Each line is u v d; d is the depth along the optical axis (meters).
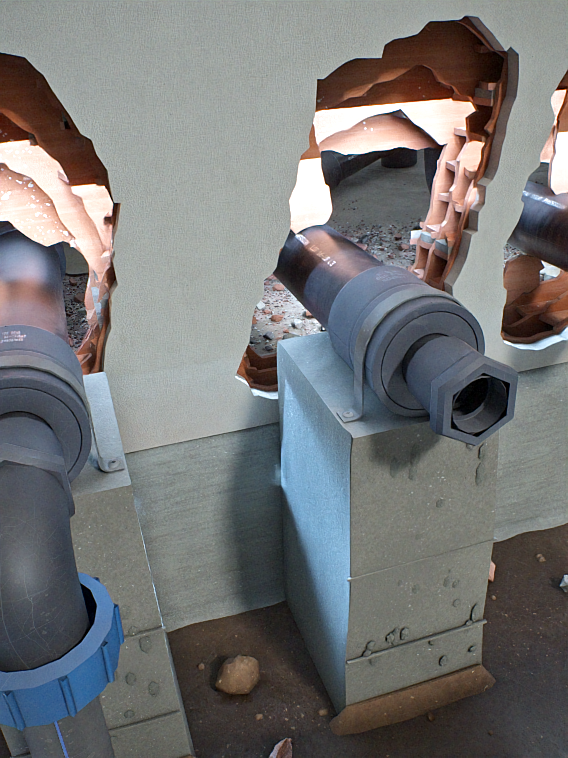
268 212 0.902
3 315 0.774
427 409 0.694
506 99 0.954
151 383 0.954
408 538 0.833
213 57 0.803
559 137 1.063
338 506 0.832
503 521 1.265
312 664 1.046
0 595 0.472
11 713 0.479
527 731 0.926
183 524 1.062
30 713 0.485
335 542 0.869
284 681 1.019
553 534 1.267
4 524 0.488
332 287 0.859
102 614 0.525
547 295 1.243
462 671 0.977
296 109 0.856
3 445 0.551
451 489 0.822
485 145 0.985
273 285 1.541
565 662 1.023
